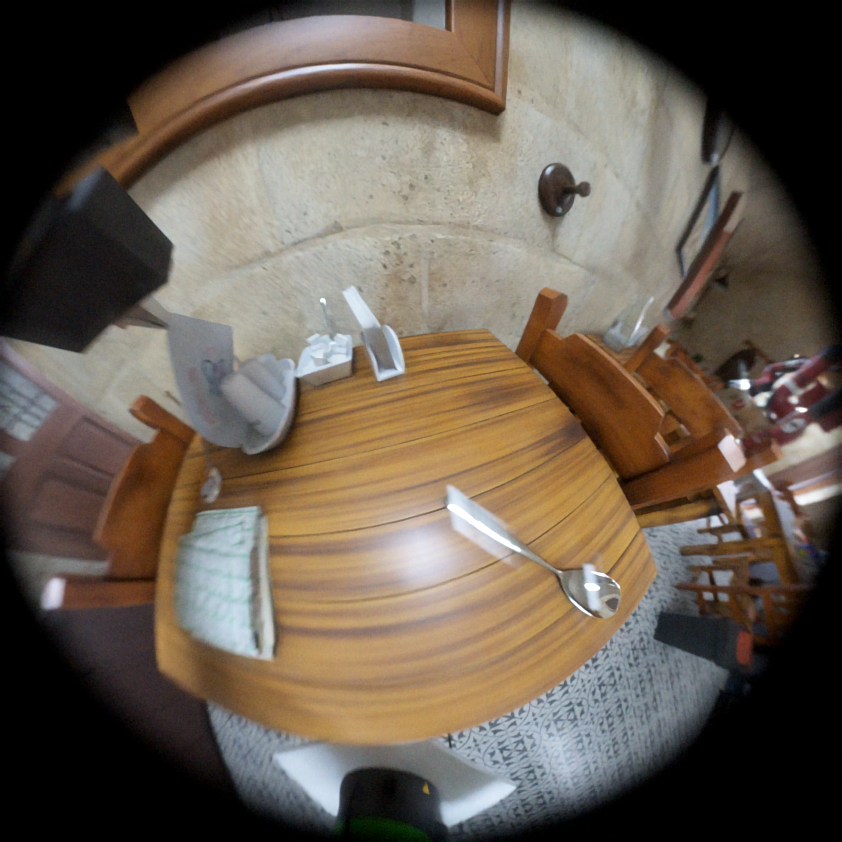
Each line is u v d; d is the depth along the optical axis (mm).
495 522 113
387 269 207
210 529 80
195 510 96
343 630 61
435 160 78
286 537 104
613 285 258
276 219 94
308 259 157
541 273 243
